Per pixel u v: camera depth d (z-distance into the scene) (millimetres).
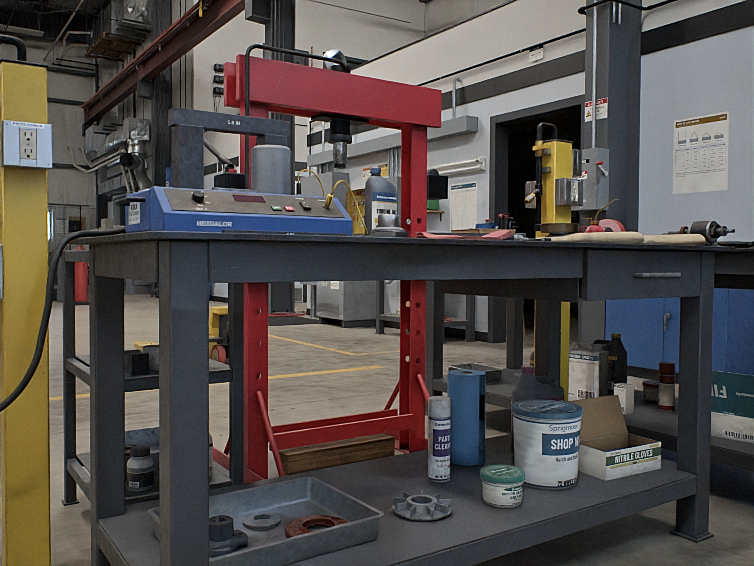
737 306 4427
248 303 2535
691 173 5138
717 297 4404
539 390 2255
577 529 1764
